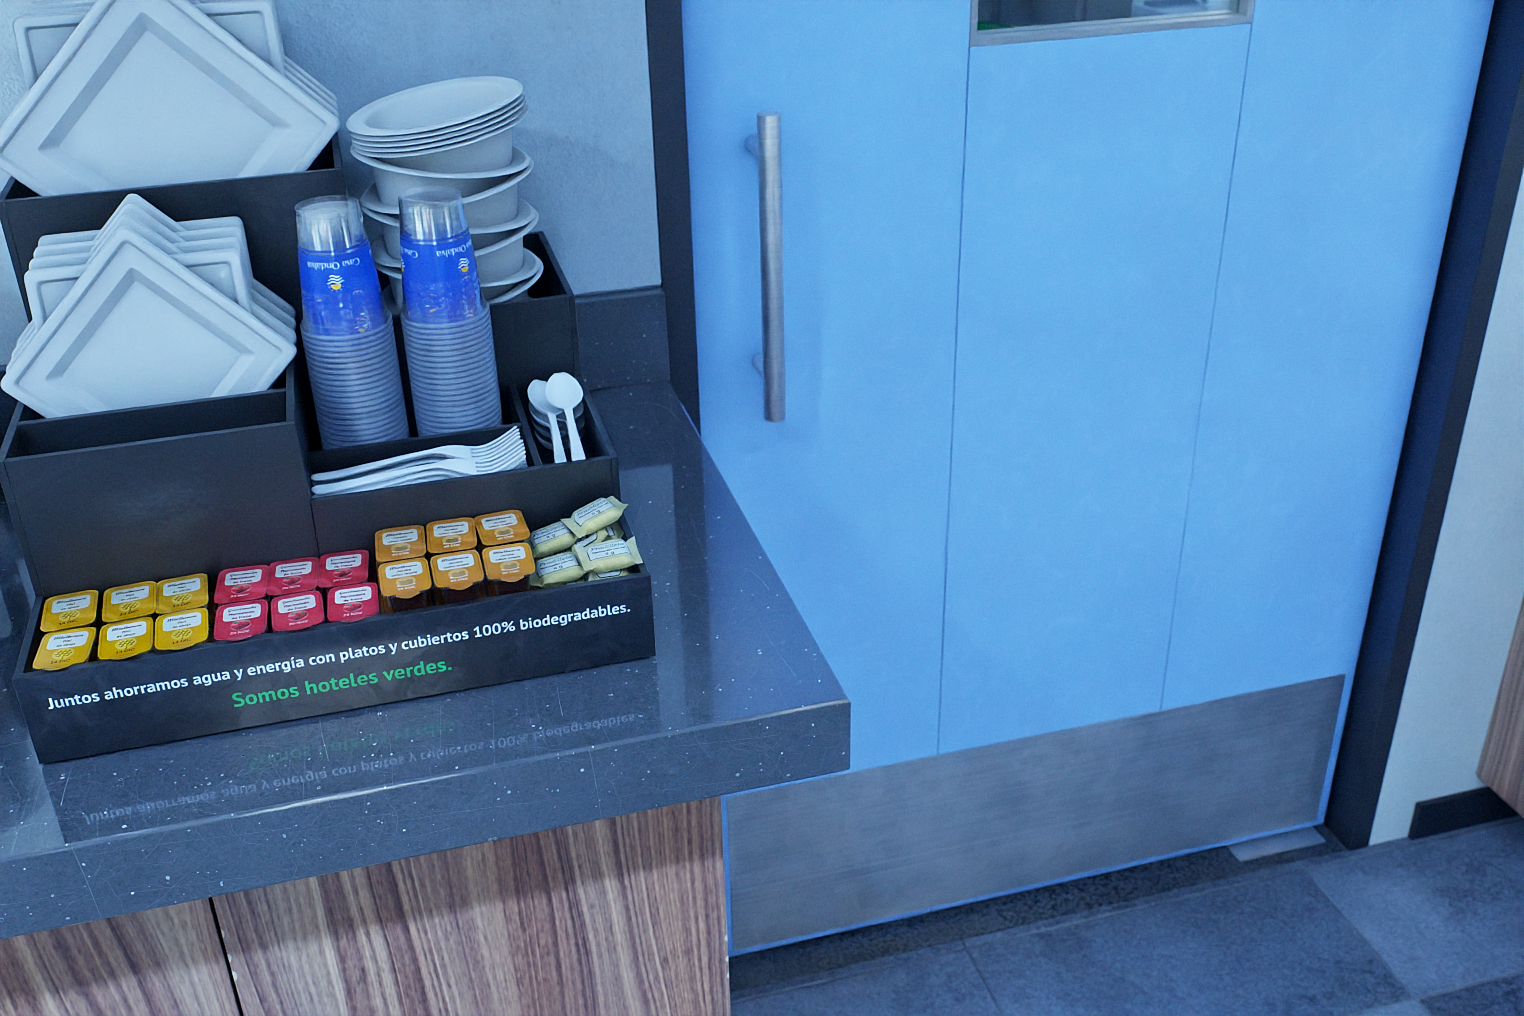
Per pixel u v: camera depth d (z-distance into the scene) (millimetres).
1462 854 2284
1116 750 2138
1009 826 2151
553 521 1181
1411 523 2034
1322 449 1983
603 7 1410
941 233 1682
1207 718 2158
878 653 1938
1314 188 1789
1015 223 1702
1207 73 1680
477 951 1221
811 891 2103
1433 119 1790
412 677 1085
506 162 1272
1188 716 2146
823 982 2091
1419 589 2071
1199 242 1781
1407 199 1833
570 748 1043
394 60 1381
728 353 1679
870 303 1699
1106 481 1909
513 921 1216
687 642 1155
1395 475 2041
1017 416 1826
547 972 1252
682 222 1531
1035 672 2028
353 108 1391
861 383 1744
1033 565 1941
